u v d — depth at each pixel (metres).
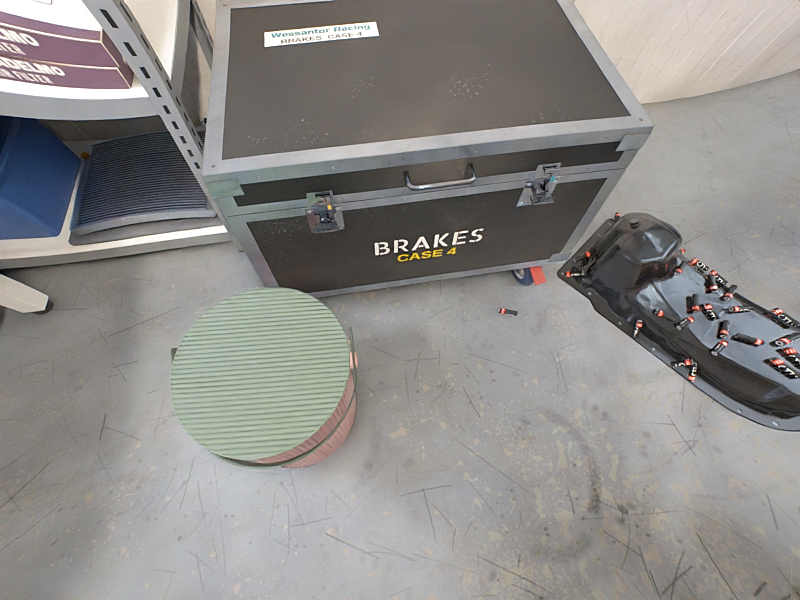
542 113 0.705
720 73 1.536
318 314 0.778
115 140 1.248
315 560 0.872
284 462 0.733
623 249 1.046
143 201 1.126
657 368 1.079
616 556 0.881
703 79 1.539
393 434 0.997
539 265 1.075
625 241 1.056
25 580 0.881
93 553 0.886
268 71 0.755
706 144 1.475
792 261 1.239
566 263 1.228
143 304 1.156
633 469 0.961
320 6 0.862
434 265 0.987
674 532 0.906
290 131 0.679
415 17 0.843
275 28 0.822
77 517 0.915
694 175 1.405
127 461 0.962
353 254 0.888
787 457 0.988
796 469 0.979
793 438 1.008
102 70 0.746
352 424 1.007
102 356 1.083
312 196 0.708
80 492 0.935
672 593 0.863
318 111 0.702
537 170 0.746
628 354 1.097
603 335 1.122
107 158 1.215
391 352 1.094
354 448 0.981
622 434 0.999
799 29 1.487
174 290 1.178
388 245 0.880
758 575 0.890
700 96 1.596
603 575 0.866
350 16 0.844
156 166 1.187
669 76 1.493
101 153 1.230
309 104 0.711
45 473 0.956
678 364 1.057
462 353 1.095
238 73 0.752
